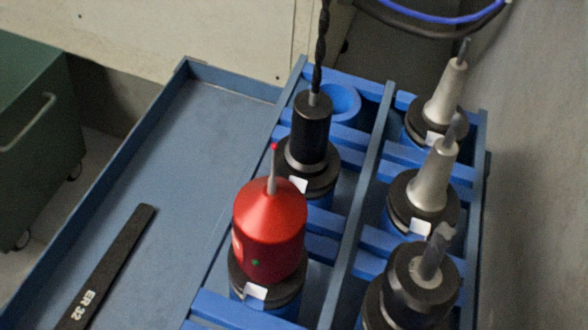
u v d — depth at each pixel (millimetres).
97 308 457
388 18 1188
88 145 1650
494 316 648
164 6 1145
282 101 504
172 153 582
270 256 318
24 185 1256
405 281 308
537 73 750
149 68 1308
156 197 542
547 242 539
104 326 450
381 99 527
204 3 1102
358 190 441
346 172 588
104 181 526
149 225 519
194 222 526
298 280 359
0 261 1368
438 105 459
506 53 1012
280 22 1068
